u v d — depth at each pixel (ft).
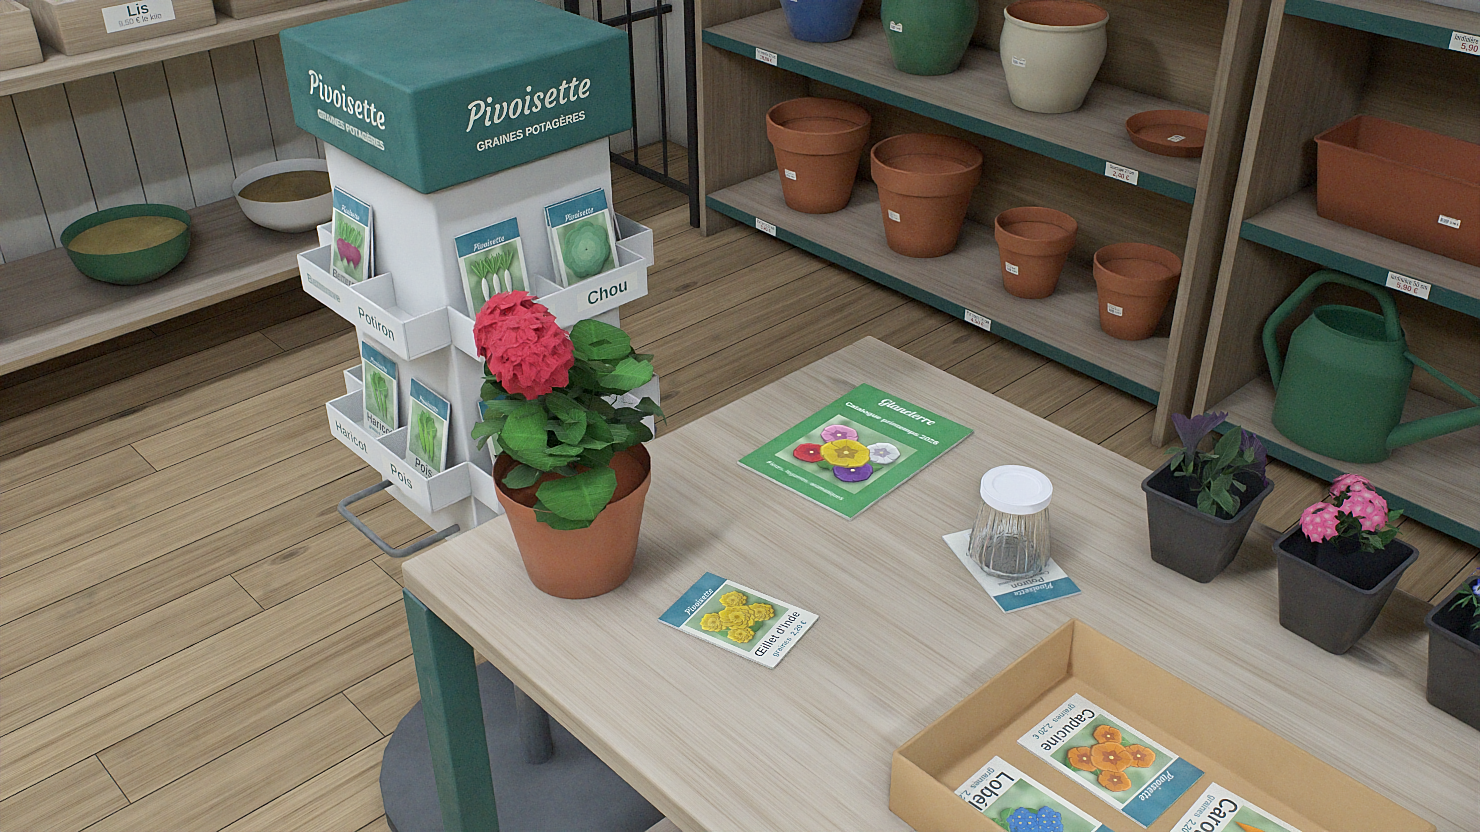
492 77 4.571
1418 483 8.154
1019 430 4.863
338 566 8.206
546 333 3.642
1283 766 3.364
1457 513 7.902
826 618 4.026
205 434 9.431
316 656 7.545
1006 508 4.007
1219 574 4.182
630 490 4.232
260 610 7.873
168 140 10.575
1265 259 8.573
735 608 4.053
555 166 4.977
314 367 10.184
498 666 3.978
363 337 5.536
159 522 8.588
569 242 5.096
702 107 11.405
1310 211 8.244
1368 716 3.676
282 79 11.008
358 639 7.659
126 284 9.685
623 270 5.153
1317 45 7.922
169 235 9.791
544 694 3.808
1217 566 4.110
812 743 3.609
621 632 3.981
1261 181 8.111
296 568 8.193
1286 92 7.886
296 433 9.433
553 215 5.028
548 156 4.938
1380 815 3.204
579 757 6.772
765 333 10.566
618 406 5.681
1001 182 10.959
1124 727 3.620
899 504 4.497
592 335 3.892
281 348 10.448
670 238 12.013
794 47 10.650
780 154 11.258
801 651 3.908
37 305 9.470
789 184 11.383
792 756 3.571
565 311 5.036
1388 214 7.839
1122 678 3.659
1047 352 9.622
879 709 3.712
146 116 10.391
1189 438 4.092
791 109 11.602
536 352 3.593
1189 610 4.043
